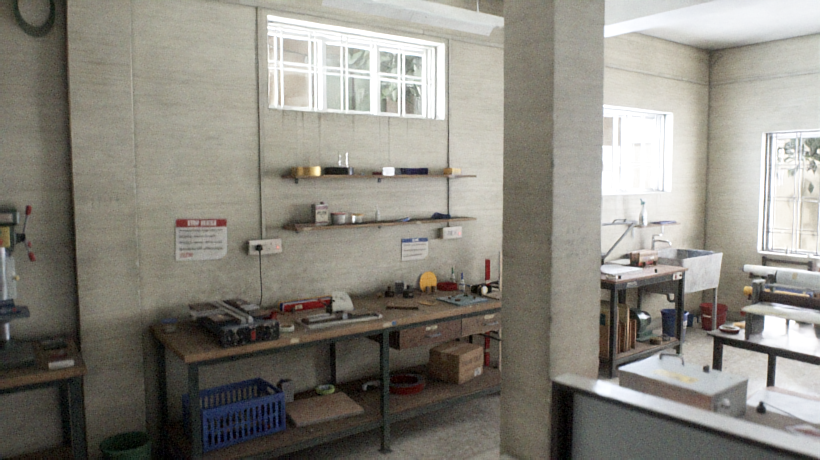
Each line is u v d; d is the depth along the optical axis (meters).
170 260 3.391
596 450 2.139
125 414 3.218
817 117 5.855
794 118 6.028
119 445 3.066
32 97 2.943
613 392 2.009
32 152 2.958
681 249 6.273
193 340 3.037
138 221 3.277
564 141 2.212
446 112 4.508
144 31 3.233
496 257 4.907
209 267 3.525
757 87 6.308
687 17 3.987
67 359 2.705
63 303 3.081
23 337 2.981
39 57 2.949
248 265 3.667
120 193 3.141
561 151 2.205
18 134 2.917
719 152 6.681
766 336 3.342
